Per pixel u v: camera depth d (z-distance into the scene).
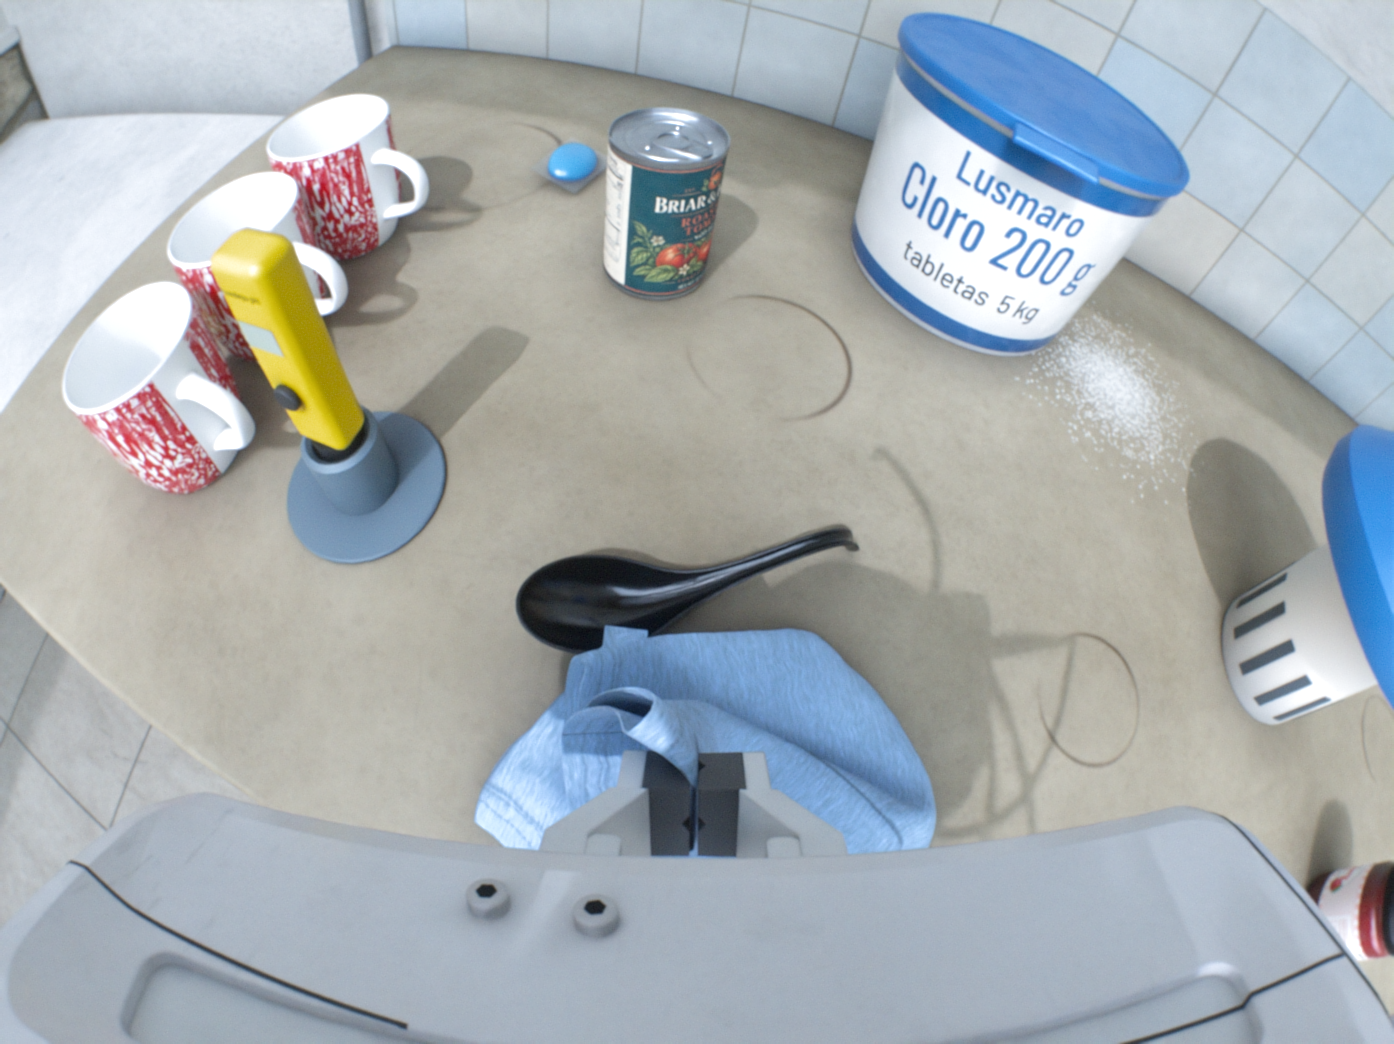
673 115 0.333
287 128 0.318
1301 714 0.293
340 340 0.349
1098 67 0.385
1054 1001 0.058
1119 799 0.286
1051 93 0.299
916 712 0.296
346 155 0.308
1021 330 0.389
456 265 0.387
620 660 0.262
